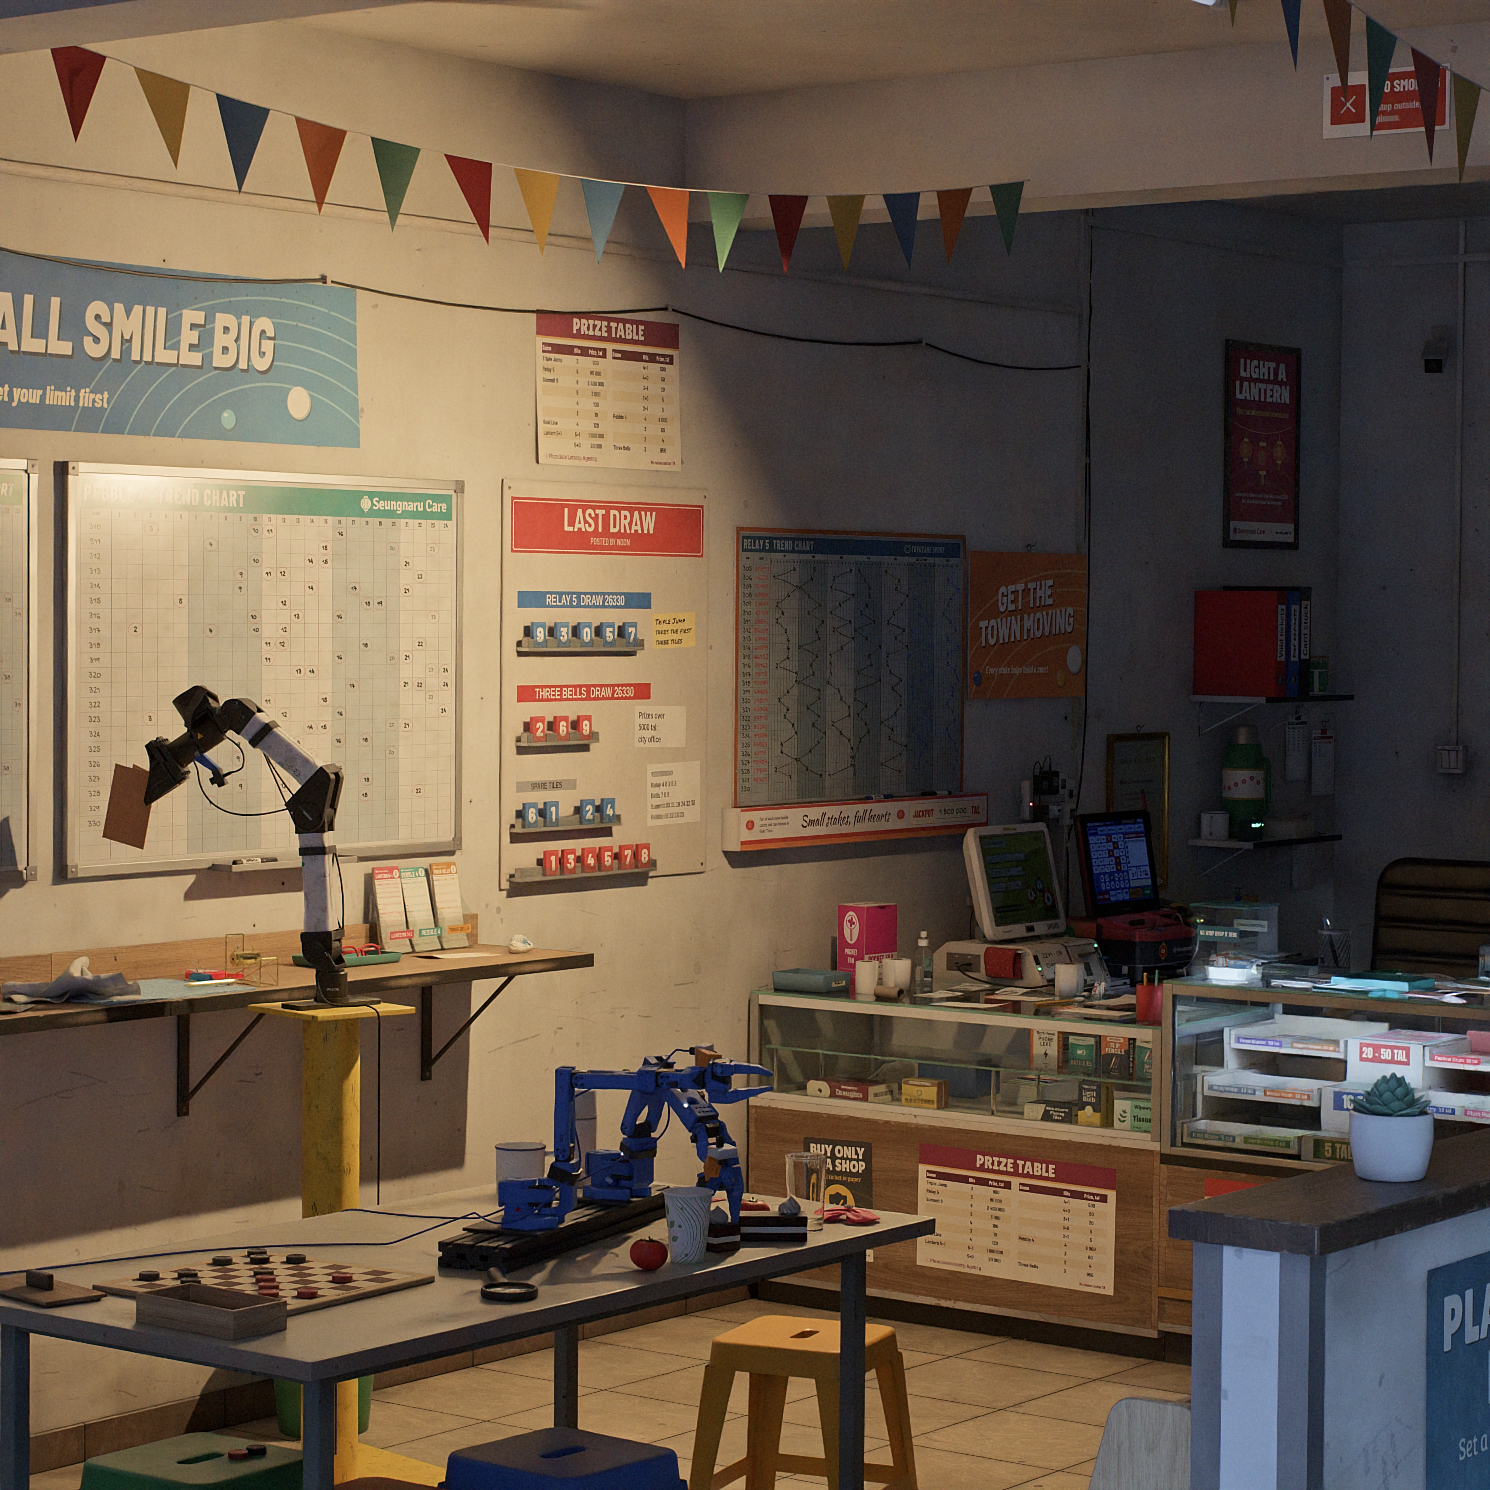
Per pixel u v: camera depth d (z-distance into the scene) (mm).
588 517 8608
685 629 8920
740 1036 9163
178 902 7584
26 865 7225
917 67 8313
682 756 8925
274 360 7761
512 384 8388
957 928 9942
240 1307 5136
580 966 8081
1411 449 11484
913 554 9704
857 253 9473
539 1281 5461
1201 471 10934
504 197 8347
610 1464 5530
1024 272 10117
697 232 8928
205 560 7595
